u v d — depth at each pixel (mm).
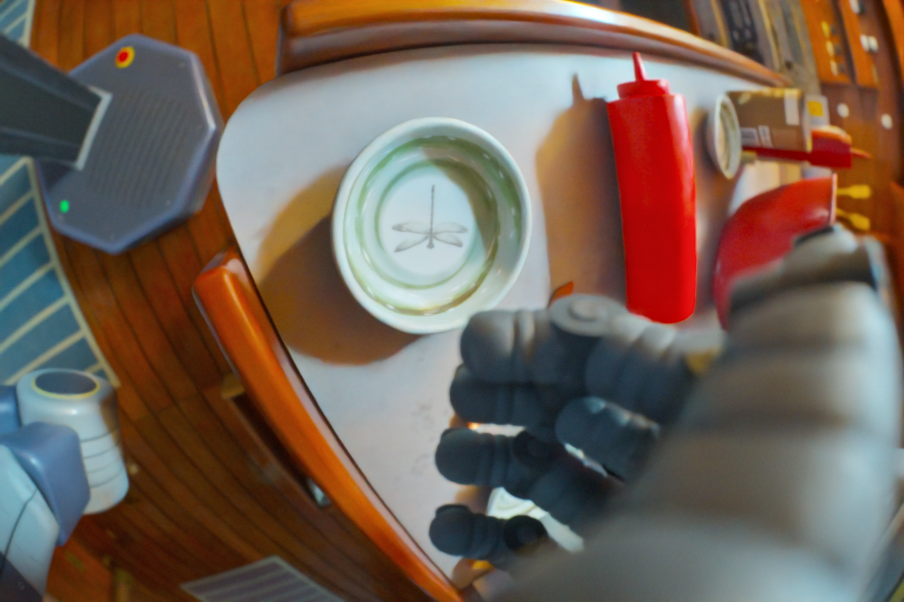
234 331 103
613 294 258
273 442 1045
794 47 610
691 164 182
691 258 203
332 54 118
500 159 154
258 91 114
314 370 157
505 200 169
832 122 624
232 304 101
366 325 165
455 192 161
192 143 571
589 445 61
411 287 161
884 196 521
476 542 64
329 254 148
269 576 1159
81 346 654
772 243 259
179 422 878
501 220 173
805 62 562
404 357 180
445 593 209
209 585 995
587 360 55
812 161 275
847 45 407
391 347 175
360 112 138
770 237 263
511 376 59
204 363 899
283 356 135
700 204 312
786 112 242
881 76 339
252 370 109
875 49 295
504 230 174
